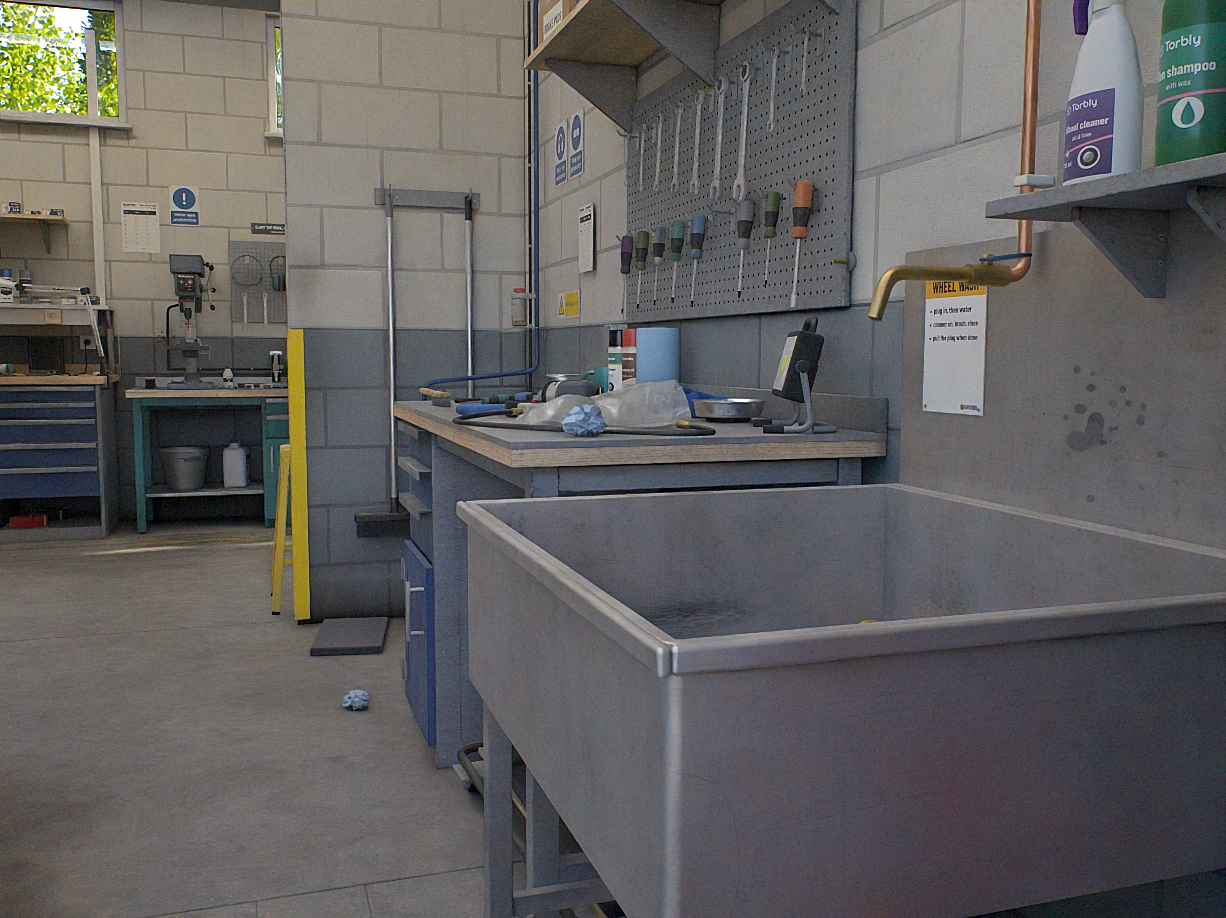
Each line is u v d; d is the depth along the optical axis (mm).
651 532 1632
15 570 5108
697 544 1658
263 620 4170
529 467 1688
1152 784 957
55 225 6334
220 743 2858
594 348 3428
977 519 1534
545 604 1130
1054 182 1451
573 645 1032
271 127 6713
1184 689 959
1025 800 914
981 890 907
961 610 1574
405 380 4152
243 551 5615
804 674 833
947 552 1603
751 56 2263
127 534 6126
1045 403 1453
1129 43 1195
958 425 1634
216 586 4773
